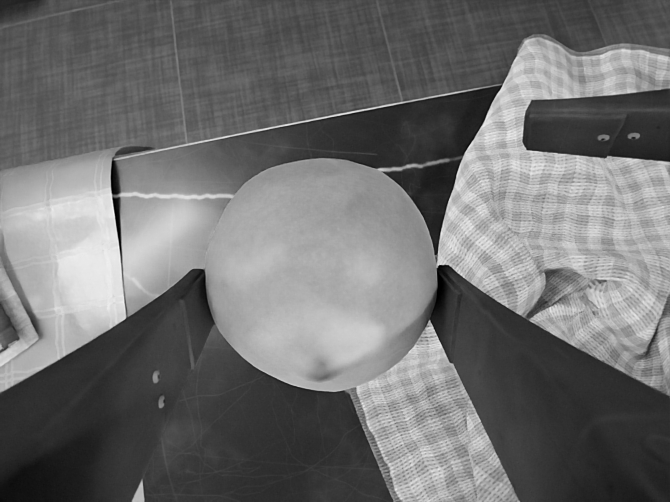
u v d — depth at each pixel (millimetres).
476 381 88
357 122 252
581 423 53
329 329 89
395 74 1079
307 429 219
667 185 201
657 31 1072
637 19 1081
